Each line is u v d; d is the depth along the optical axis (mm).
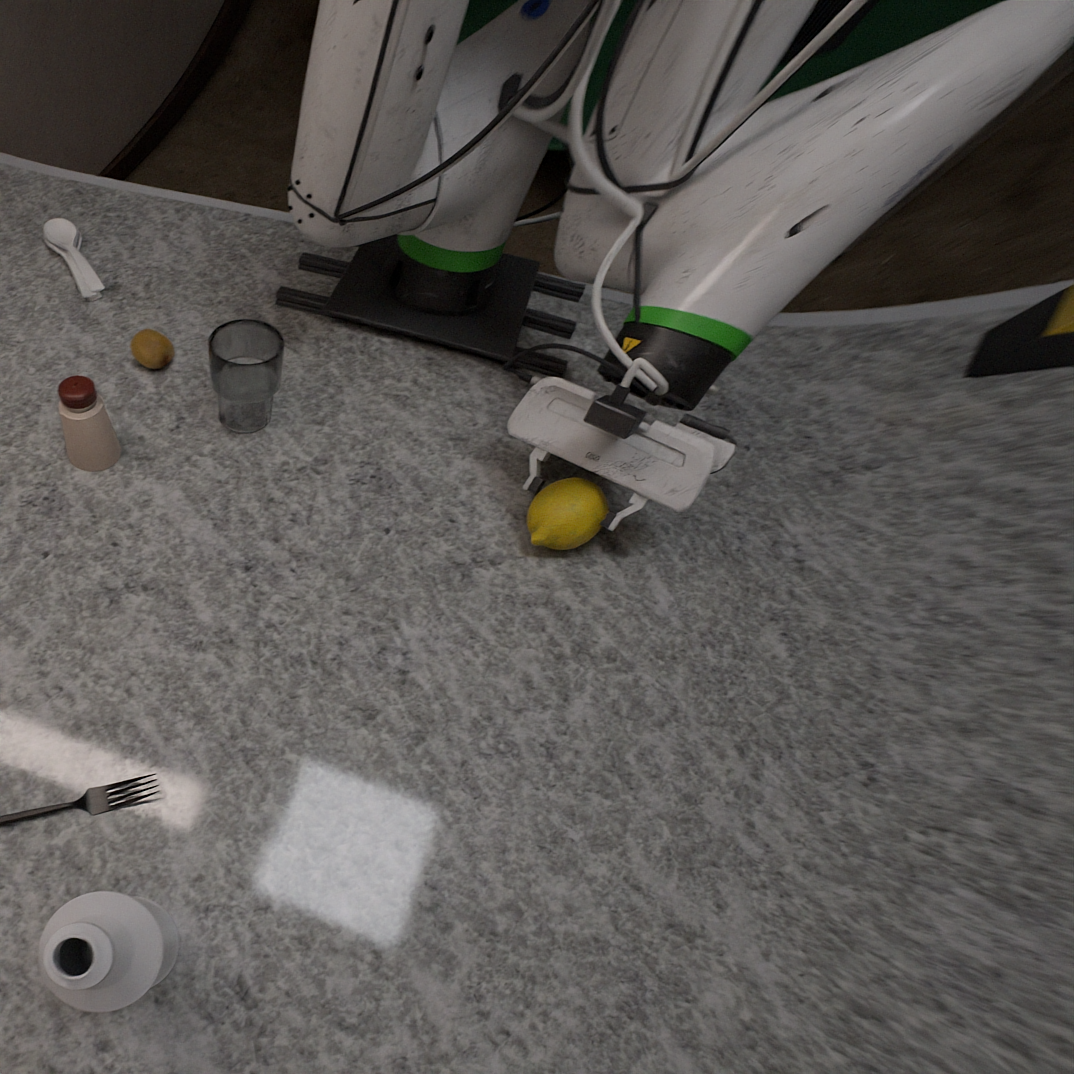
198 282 911
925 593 697
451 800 601
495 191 690
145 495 748
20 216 990
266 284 910
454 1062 508
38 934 551
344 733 628
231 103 2617
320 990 533
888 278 2073
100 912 416
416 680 652
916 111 500
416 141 586
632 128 560
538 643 670
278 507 742
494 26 643
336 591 695
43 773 610
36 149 1938
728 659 663
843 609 690
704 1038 517
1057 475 755
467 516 737
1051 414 789
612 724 633
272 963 542
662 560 715
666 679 653
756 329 552
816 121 518
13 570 705
